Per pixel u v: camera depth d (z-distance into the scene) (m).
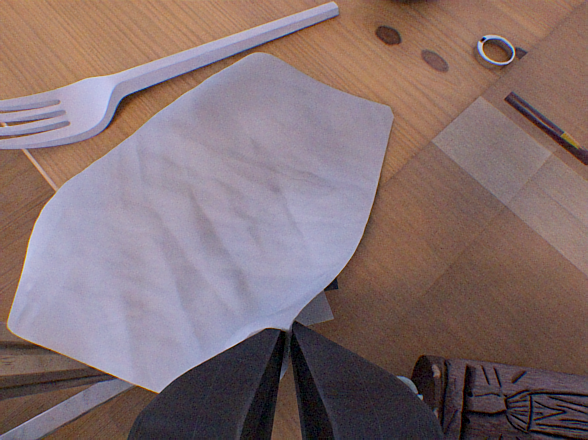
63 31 0.224
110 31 0.226
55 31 0.224
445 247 0.188
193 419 0.066
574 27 0.247
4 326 0.255
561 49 0.240
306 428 0.103
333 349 0.103
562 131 0.199
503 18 0.252
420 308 0.177
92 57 0.219
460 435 0.138
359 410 0.069
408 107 0.222
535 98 0.225
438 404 0.134
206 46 0.214
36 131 0.193
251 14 0.238
